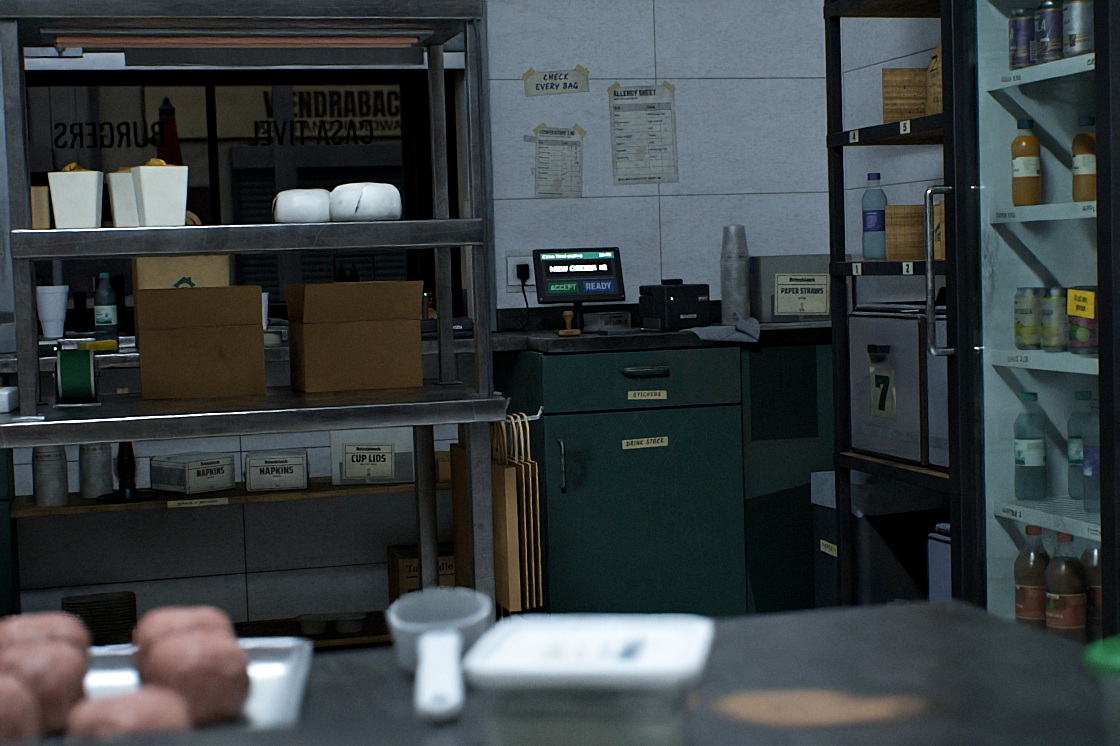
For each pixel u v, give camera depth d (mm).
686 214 5427
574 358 4735
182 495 4840
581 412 4780
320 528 5187
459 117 5326
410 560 4959
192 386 3174
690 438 4832
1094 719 898
